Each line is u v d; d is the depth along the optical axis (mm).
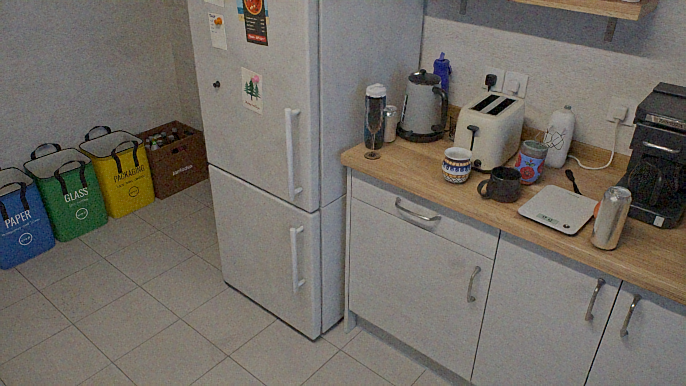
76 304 2517
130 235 2987
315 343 2329
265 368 2210
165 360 2240
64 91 2924
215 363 2229
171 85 3429
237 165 2141
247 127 2000
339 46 1757
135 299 2550
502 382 1872
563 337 1632
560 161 1804
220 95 2032
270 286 2340
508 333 1768
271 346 2311
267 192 2098
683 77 1623
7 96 2714
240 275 2477
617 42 1703
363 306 2220
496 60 1989
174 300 2548
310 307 2197
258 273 2364
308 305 2201
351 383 2152
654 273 1356
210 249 2886
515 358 1790
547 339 1674
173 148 3236
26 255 2761
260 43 1770
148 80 3291
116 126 3232
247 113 1967
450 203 1663
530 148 1655
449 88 2165
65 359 2239
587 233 1501
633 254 1421
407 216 1859
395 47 2007
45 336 2345
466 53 2057
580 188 1711
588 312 1490
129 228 3044
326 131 1859
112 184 3003
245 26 1785
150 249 2881
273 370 2202
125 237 2970
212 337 2351
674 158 1429
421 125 1956
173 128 3465
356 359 2256
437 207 1756
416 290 1975
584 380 1643
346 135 1958
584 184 1733
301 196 1949
